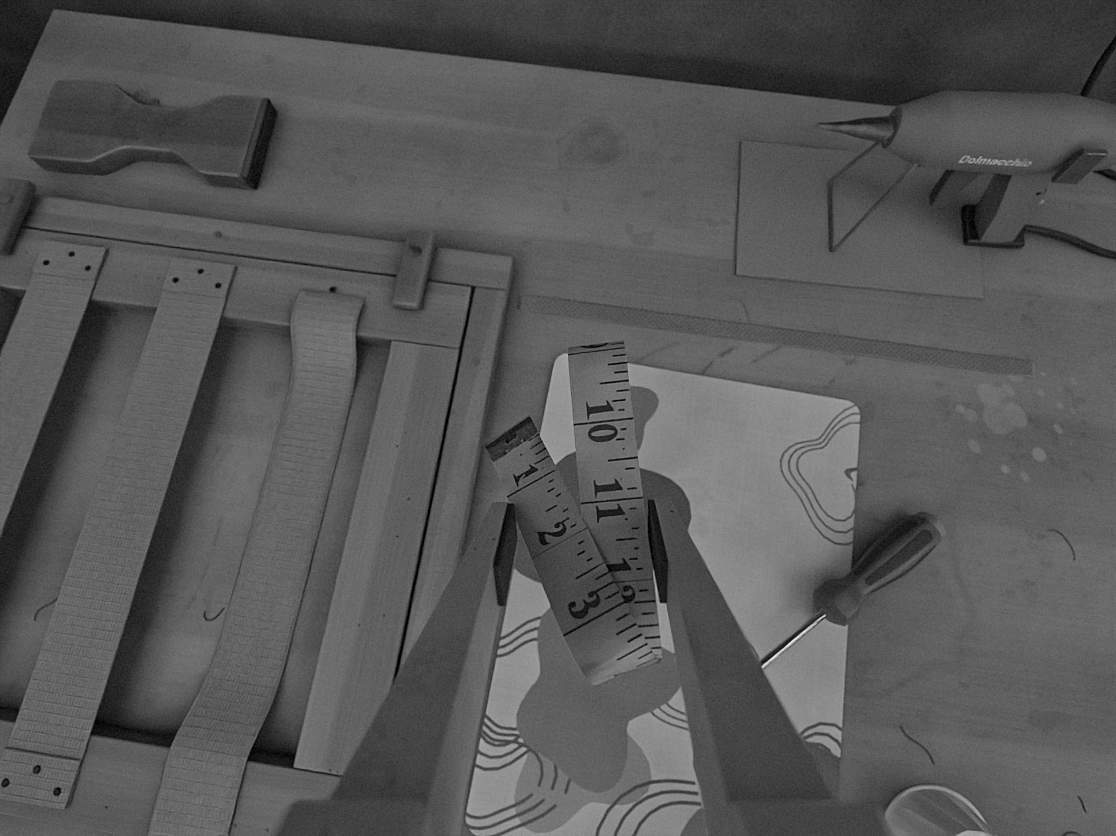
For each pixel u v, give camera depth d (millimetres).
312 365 440
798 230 472
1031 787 375
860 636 397
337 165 491
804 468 424
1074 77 492
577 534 170
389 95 509
